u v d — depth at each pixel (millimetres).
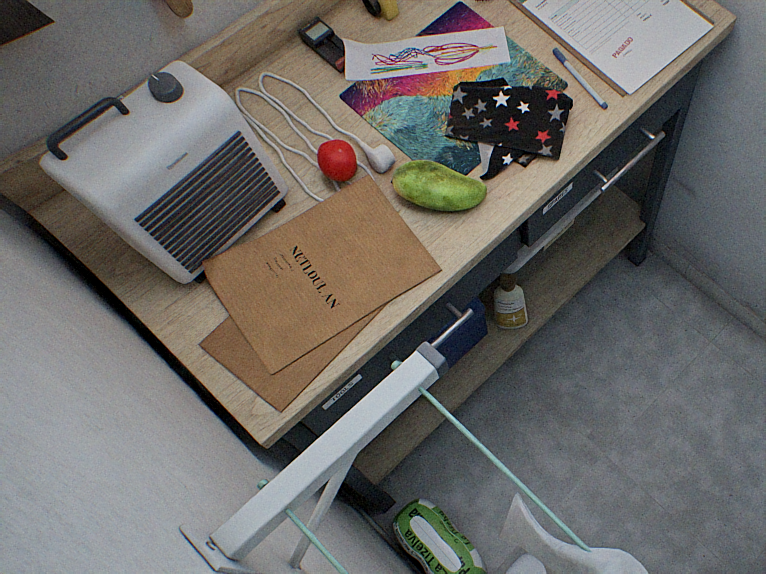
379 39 1231
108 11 1023
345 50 1187
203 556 448
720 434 1867
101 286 1219
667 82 1203
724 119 1474
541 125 1151
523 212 1111
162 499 482
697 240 1862
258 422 987
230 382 1008
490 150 1141
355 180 1130
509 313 1648
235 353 1019
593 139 1159
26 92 1022
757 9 1234
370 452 1627
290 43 1226
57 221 1099
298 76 1202
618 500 1804
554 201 1205
